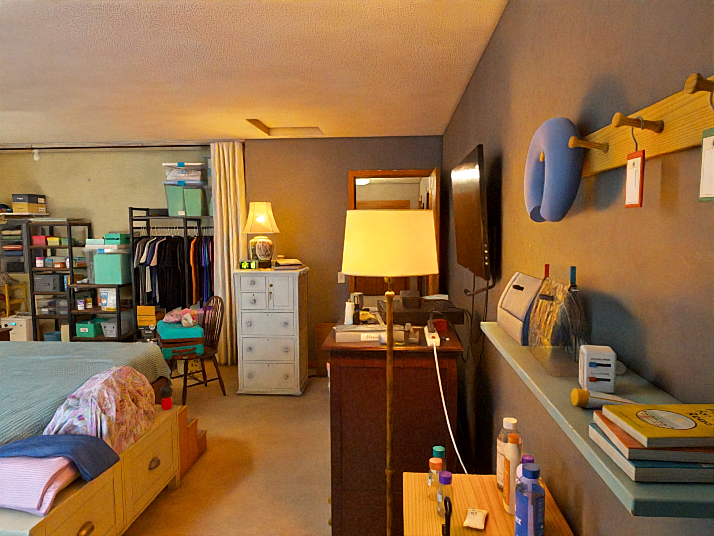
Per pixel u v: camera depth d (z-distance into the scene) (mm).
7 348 3556
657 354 854
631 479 541
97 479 2107
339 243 5168
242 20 2195
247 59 2707
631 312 950
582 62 1204
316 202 5149
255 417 3931
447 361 2087
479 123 2733
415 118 4211
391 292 1740
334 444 2155
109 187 5962
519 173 1829
